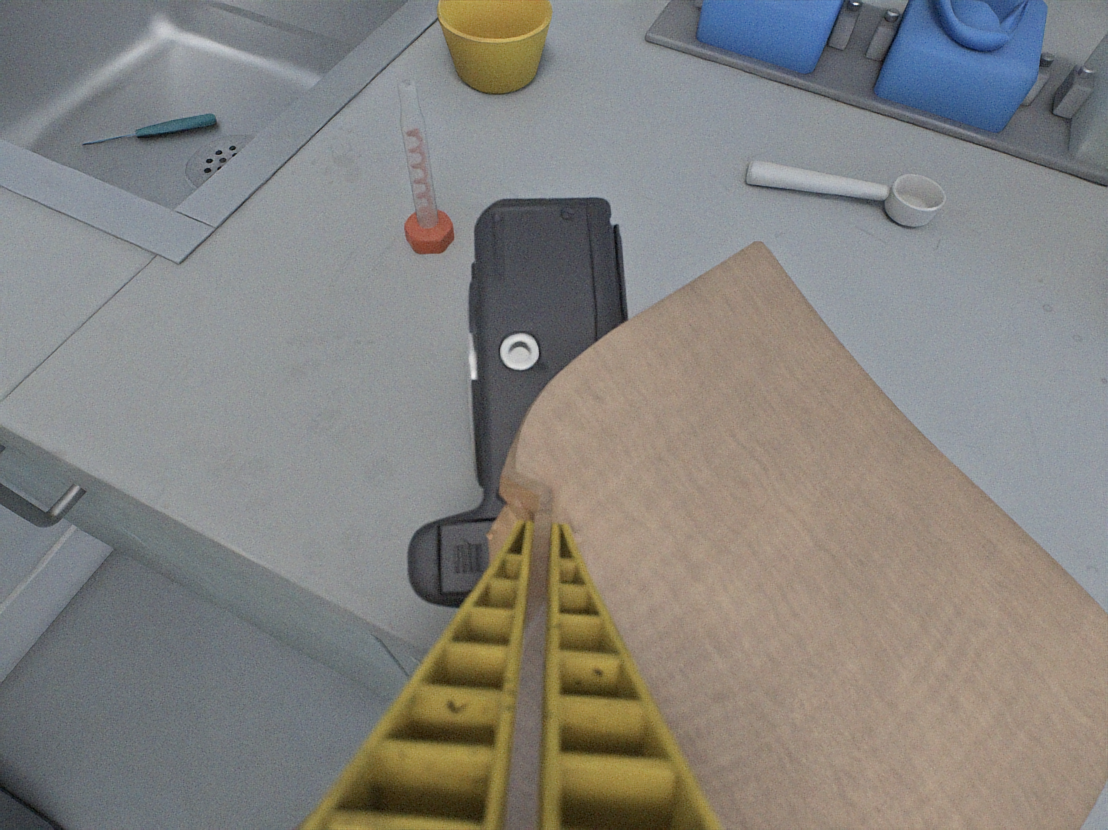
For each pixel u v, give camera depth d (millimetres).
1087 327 323
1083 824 216
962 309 325
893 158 381
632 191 358
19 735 1010
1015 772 207
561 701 96
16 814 898
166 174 613
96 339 297
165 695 1047
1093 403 300
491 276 195
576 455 179
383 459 273
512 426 186
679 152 376
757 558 192
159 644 1085
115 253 322
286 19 649
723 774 200
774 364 228
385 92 393
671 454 189
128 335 298
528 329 192
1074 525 270
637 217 348
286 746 1019
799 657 194
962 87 376
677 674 188
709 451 196
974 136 387
